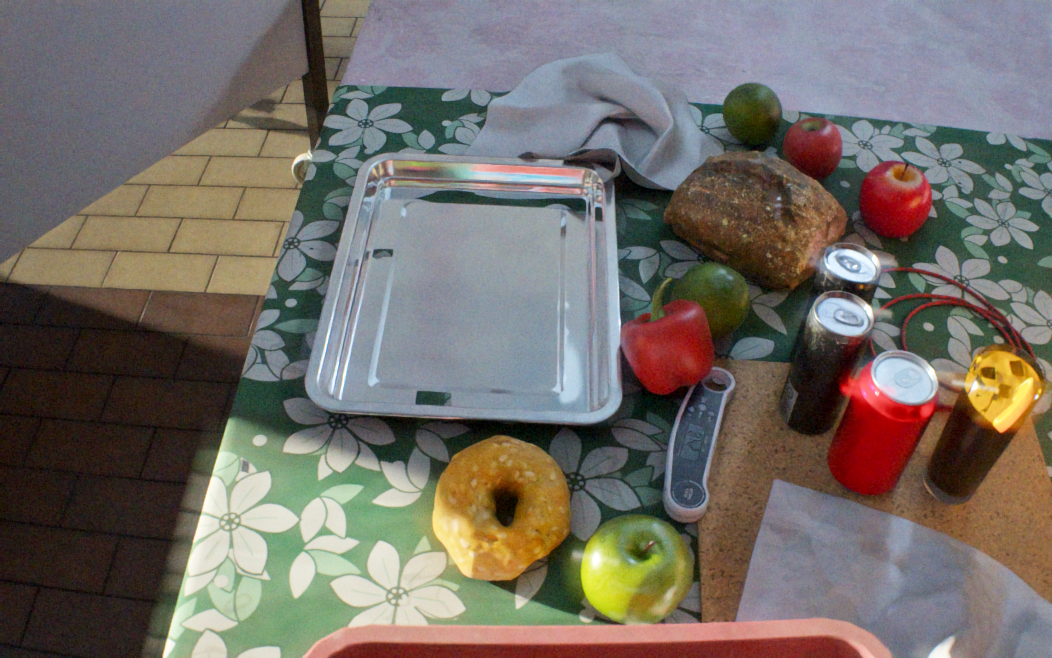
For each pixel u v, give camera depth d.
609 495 0.790
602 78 1.145
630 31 1.320
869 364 0.741
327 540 0.748
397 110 1.157
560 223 1.016
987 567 0.730
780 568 0.733
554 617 0.711
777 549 0.747
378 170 1.040
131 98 1.707
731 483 0.796
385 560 0.738
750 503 0.783
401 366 0.871
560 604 0.719
